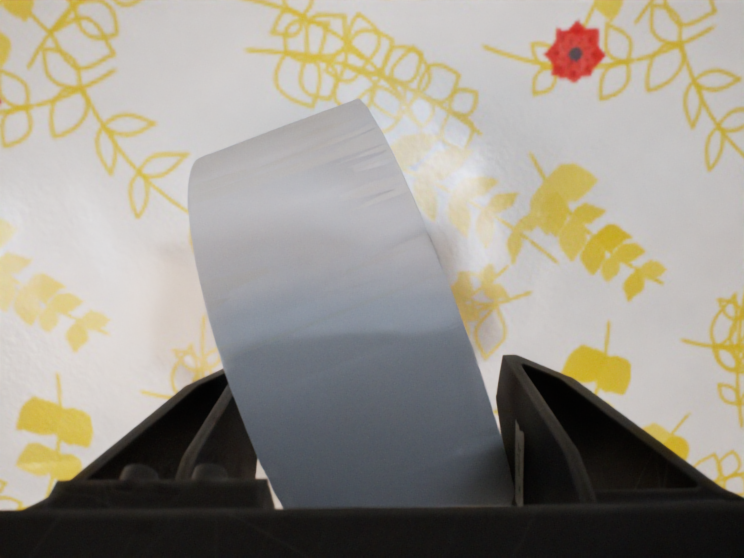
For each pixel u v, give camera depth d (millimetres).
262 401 94
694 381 225
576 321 218
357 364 94
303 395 94
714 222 213
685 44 200
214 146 198
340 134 113
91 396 213
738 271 218
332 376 94
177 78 193
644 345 221
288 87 196
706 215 213
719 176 210
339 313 95
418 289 94
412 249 96
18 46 189
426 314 94
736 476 235
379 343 94
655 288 217
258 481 56
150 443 100
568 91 201
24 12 187
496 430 98
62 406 213
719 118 206
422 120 200
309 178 106
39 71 190
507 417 113
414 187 205
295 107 197
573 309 217
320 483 98
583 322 218
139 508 54
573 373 222
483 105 201
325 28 193
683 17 198
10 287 204
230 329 96
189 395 105
